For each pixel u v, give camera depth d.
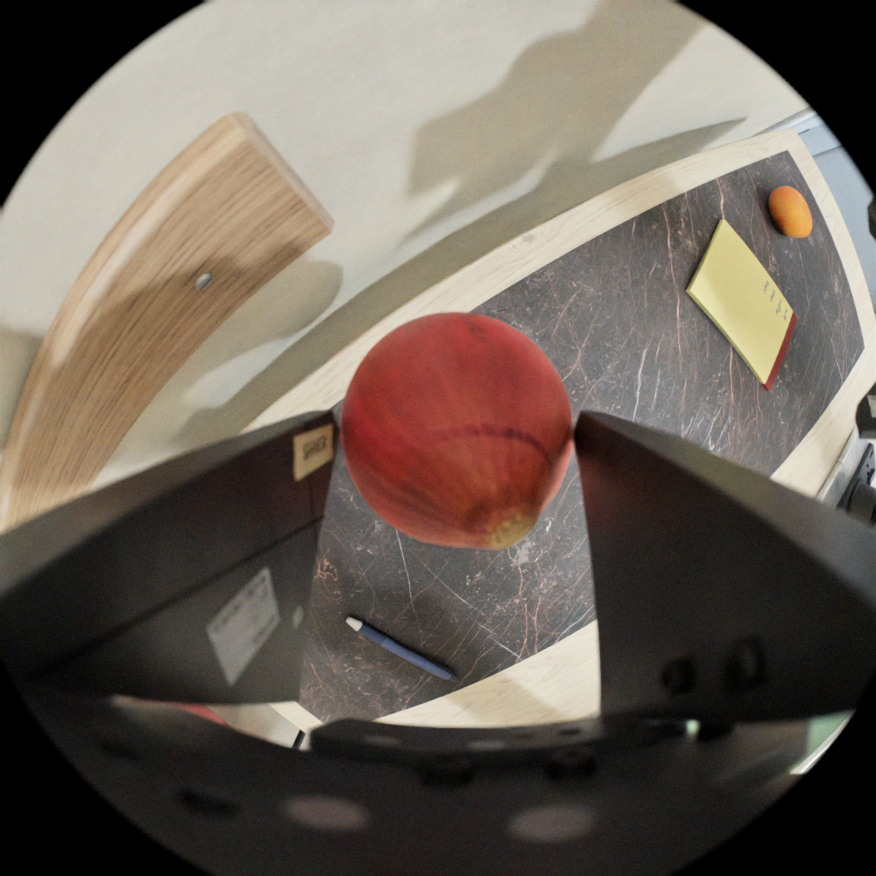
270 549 0.062
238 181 0.076
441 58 0.082
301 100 0.074
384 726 0.053
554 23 0.071
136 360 0.117
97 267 0.064
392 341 0.096
